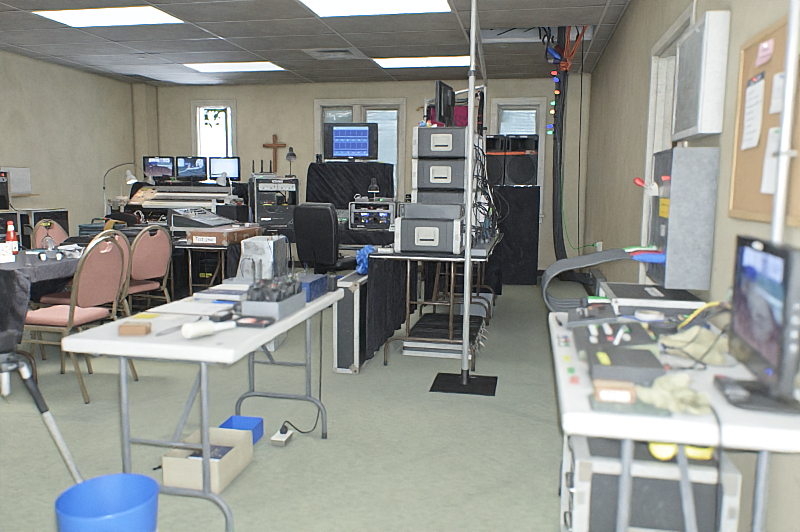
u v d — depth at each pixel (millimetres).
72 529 1769
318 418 3435
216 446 2898
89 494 1986
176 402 3660
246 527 2339
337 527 2346
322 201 7984
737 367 1842
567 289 7850
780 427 1381
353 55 7297
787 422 1412
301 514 2436
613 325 2143
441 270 6935
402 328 5613
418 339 4384
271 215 7602
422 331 4904
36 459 2890
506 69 7995
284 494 2591
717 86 2440
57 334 5250
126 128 9371
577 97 8244
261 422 3160
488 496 2593
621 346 1868
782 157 1756
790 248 1332
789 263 1329
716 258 2467
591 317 2292
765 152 1960
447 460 2929
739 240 1711
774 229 1785
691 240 2530
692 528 1583
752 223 2083
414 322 5864
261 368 4351
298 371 4291
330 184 7922
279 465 2857
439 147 4710
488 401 3737
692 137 2705
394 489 2644
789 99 1735
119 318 5892
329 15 5534
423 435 3218
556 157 6134
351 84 9114
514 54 7072
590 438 1956
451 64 7709
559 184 6163
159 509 2461
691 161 2495
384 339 4763
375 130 7886
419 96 8946
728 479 1724
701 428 1393
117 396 3751
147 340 2078
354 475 2767
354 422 3383
